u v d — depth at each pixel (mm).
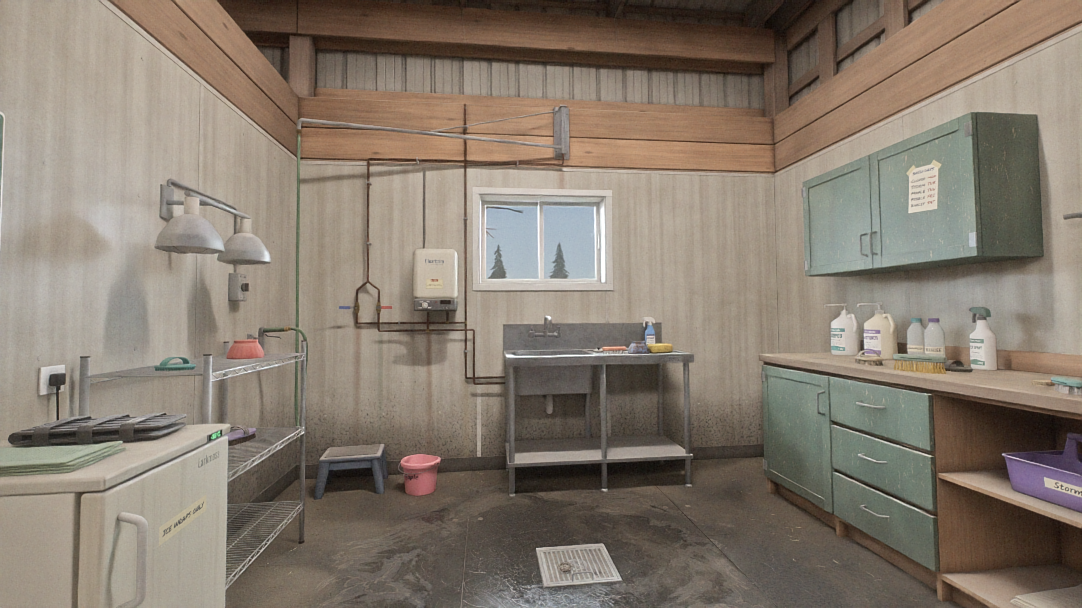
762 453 3862
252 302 2801
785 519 2686
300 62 3592
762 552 2319
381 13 3643
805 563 2214
